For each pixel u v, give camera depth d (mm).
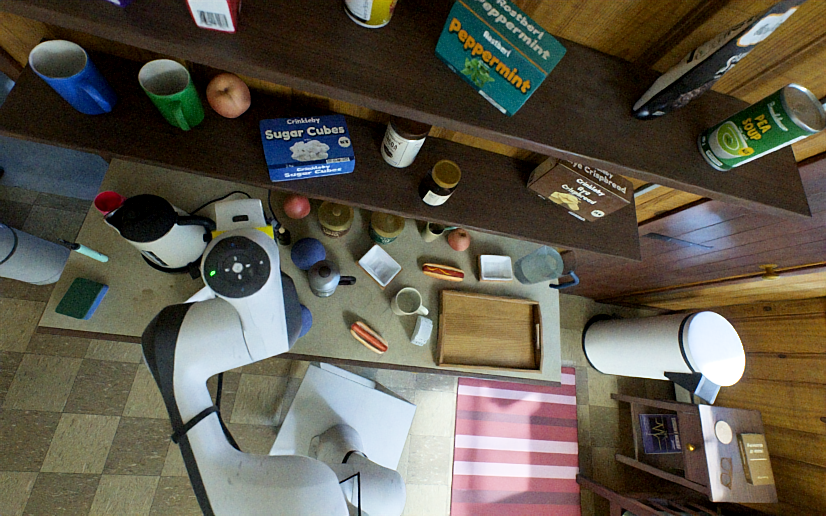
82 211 1718
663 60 554
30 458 1416
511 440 1930
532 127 462
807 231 1068
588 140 482
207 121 679
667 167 508
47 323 842
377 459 1071
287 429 1033
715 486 1557
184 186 1015
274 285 408
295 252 969
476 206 782
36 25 624
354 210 1130
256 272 380
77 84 557
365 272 1043
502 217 792
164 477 1507
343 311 1029
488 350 1101
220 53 375
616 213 885
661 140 522
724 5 465
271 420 1670
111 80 654
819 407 1645
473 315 1122
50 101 615
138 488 1475
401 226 1057
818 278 1454
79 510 1409
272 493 358
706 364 1570
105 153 618
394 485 736
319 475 388
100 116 630
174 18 373
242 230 407
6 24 630
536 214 819
